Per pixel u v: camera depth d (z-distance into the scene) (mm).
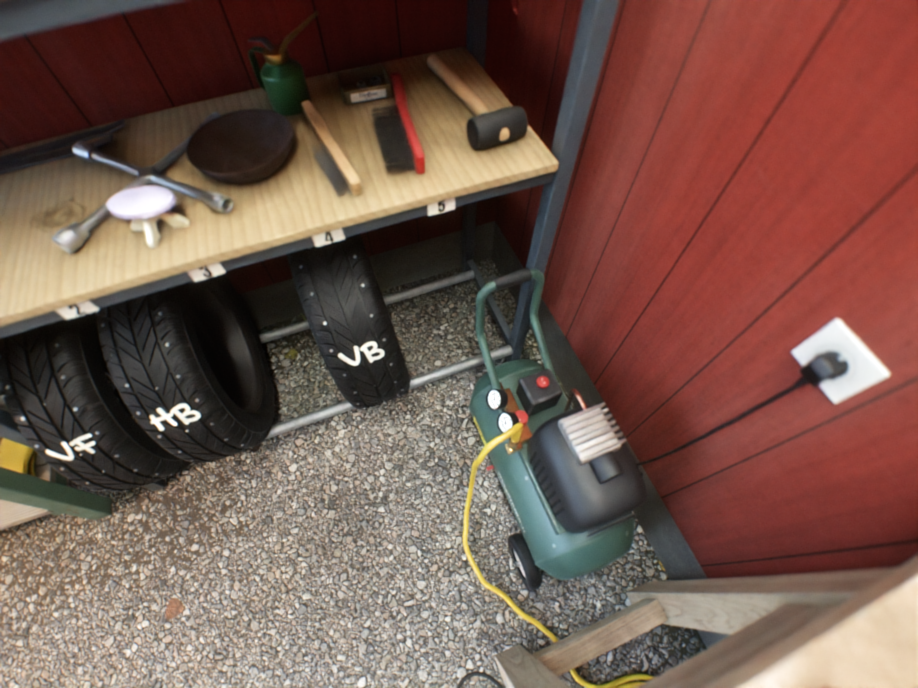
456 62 915
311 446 1302
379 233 1356
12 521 1026
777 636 473
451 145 767
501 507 1213
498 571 1131
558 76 885
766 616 546
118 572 1122
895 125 392
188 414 861
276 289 1393
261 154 754
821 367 505
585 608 1086
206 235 658
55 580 1108
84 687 990
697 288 712
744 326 644
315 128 751
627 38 676
